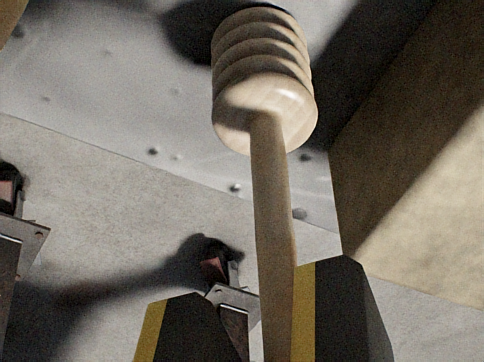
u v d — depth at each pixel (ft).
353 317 0.352
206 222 4.564
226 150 0.686
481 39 0.524
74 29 0.604
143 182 4.352
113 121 0.662
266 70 0.549
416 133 0.561
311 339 0.345
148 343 0.382
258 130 0.537
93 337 5.227
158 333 0.386
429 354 5.459
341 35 0.615
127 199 4.431
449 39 0.559
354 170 0.626
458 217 0.565
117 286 4.903
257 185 0.504
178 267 4.805
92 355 5.354
